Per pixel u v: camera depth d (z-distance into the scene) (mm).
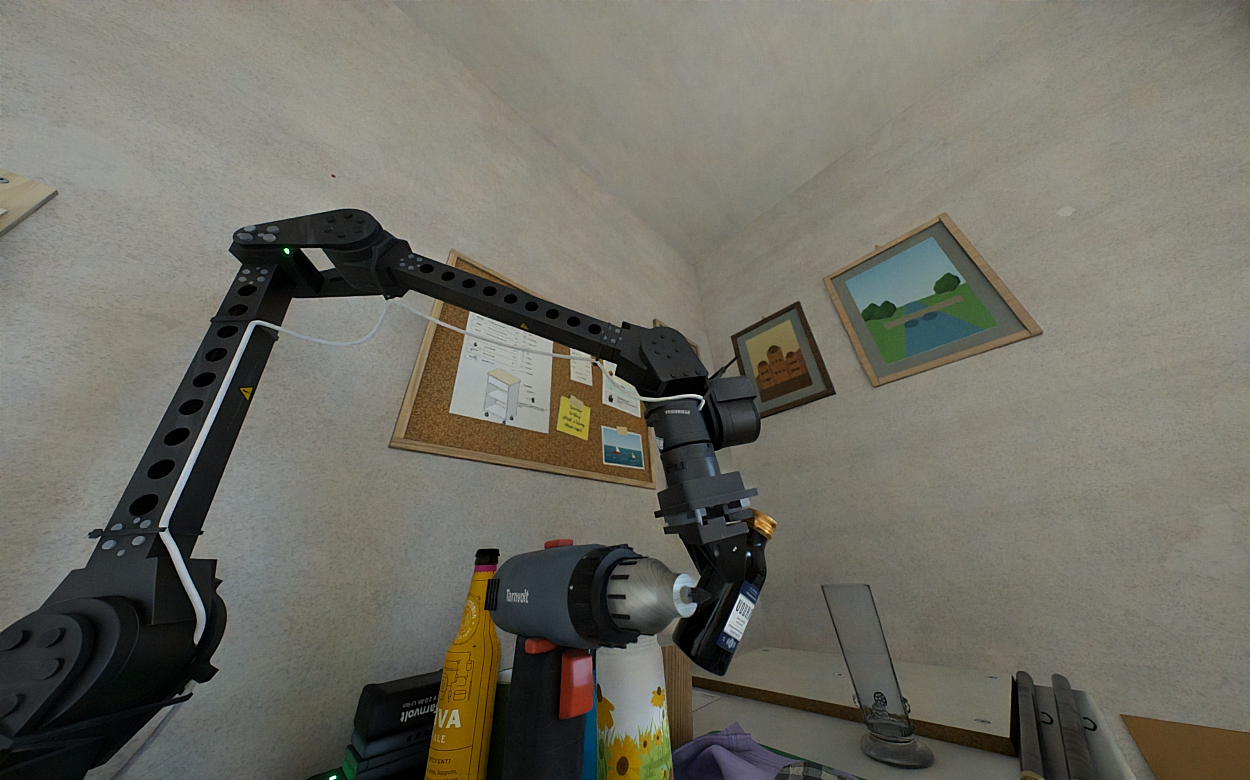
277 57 656
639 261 1404
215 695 348
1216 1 780
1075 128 887
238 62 603
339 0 820
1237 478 591
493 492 624
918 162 1147
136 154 464
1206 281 674
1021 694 473
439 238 757
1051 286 828
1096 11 931
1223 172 700
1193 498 614
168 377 408
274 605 397
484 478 622
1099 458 700
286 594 406
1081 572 673
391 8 940
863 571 915
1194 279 685
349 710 406
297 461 458
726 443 362
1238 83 722
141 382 392
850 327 1122
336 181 643
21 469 323
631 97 1170
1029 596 709
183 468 266
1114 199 798
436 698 363
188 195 485
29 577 306
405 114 827
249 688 364
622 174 1397
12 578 301
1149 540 632
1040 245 865
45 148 409
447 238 772
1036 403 786
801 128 1279
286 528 427
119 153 452
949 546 815
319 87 694
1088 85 895
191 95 534
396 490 522
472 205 866
